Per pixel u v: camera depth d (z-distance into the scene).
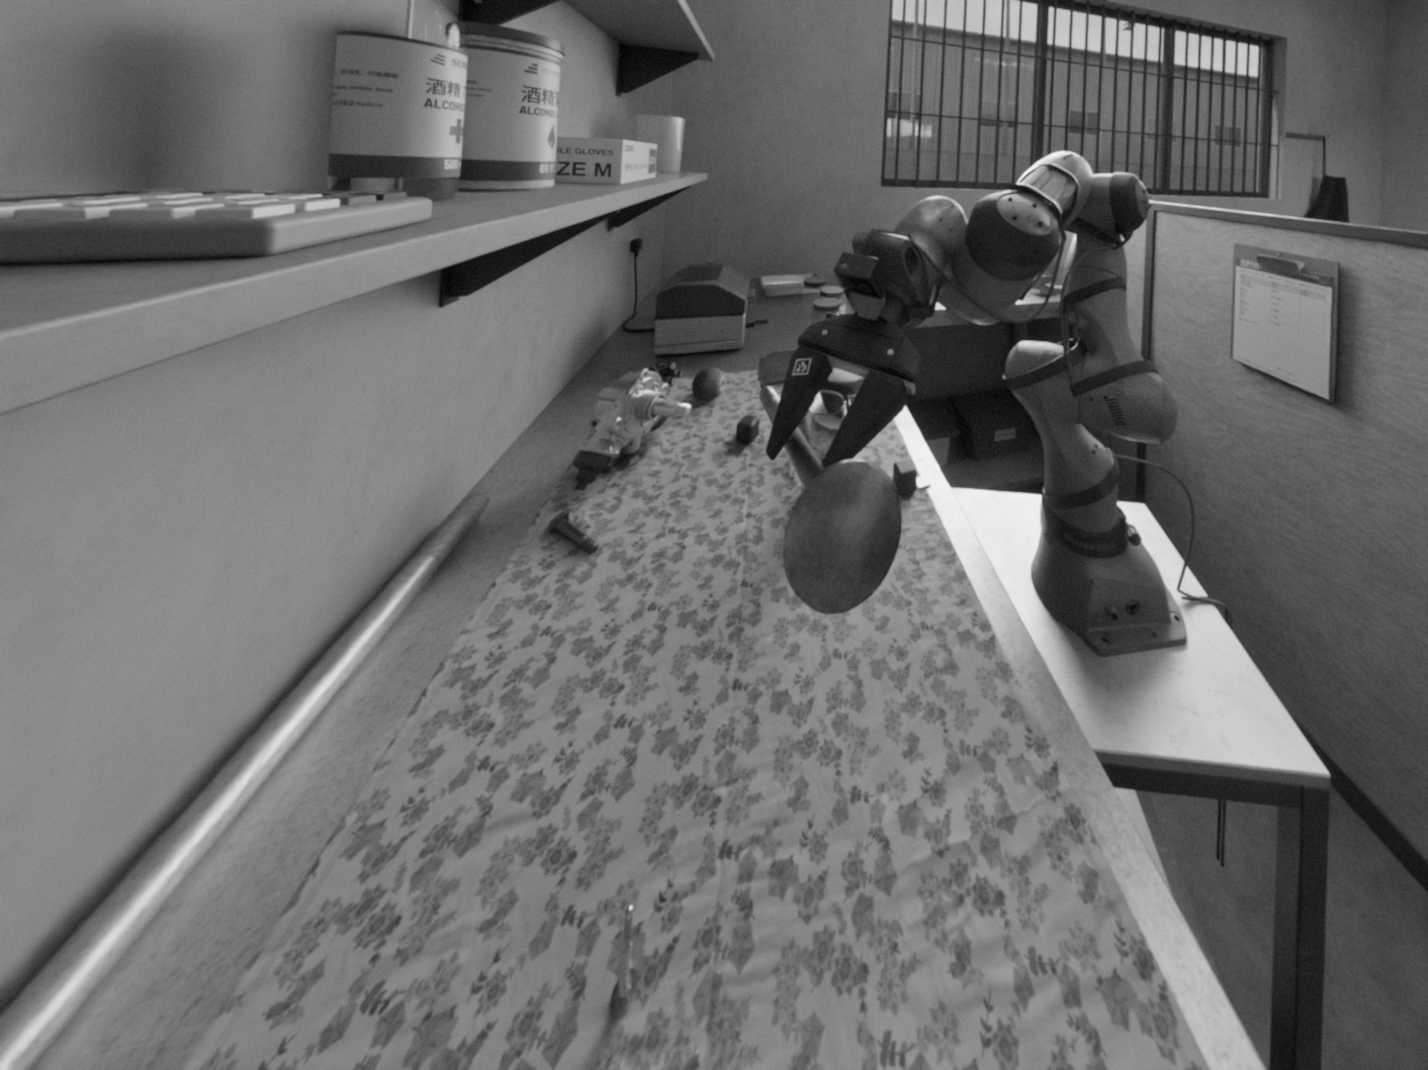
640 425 0.660
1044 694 0.393
